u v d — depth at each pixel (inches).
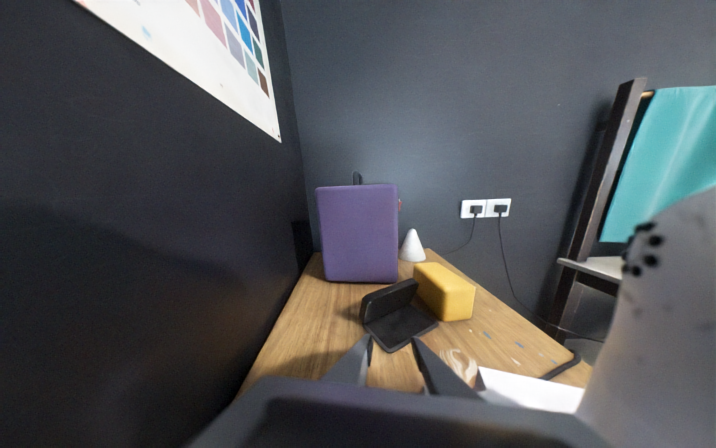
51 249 3.75
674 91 20.51
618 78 22.31
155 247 5.73
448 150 24.99
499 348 10.00
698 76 22.11
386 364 9.38
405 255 22.33
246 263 10.57
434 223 27.97
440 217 27.68
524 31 21.20
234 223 9.73
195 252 7.18
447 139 24.60
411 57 22.10
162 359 5.71
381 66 22.41
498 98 23.14
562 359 9.23
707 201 1.99
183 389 6.31
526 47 21.62
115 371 4.59
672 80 22.27
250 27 12.89
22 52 3.57
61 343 3.79
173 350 6.07
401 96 23.28
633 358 2.45
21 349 3.34
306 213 26.19
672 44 21.28
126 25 5.28
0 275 3.19
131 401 4.87
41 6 3.84
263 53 14.81
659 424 2.19
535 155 24.96
